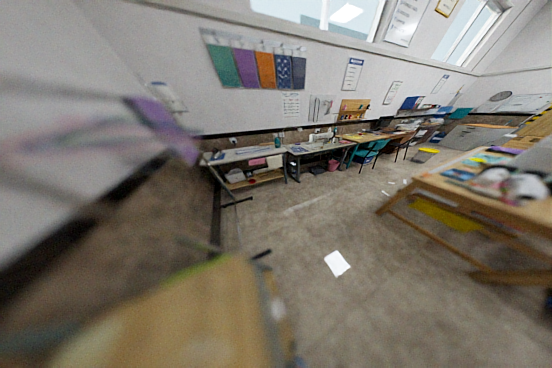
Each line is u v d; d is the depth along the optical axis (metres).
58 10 0.592
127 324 0.270
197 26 0.926
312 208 1.477
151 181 0.668
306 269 0.922
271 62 1.232
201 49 1.009
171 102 0.957
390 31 1.533
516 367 0.562
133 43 0.864
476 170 0.968
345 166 2.486
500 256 0.968
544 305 0.730
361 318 0.703
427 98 2.944
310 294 0.798
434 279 0.851
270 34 1.116
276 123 1.737
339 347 0.620
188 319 0.274
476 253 0.992
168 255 0.579
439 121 3.334
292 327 0.680
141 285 0.431
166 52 0.947
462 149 3.131
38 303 0.253
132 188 0.539
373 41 1.611
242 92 1.324
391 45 1.668
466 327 0.666
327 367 0.573
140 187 0.589
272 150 1.430
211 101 1.265
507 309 0.720
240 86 1.258
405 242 1.085
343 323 0.688
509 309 0.720
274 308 0.589
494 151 1.318
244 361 0.227
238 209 1.492
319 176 2.153
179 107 1.002
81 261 0.329
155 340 0.250
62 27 0.575
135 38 0.854
